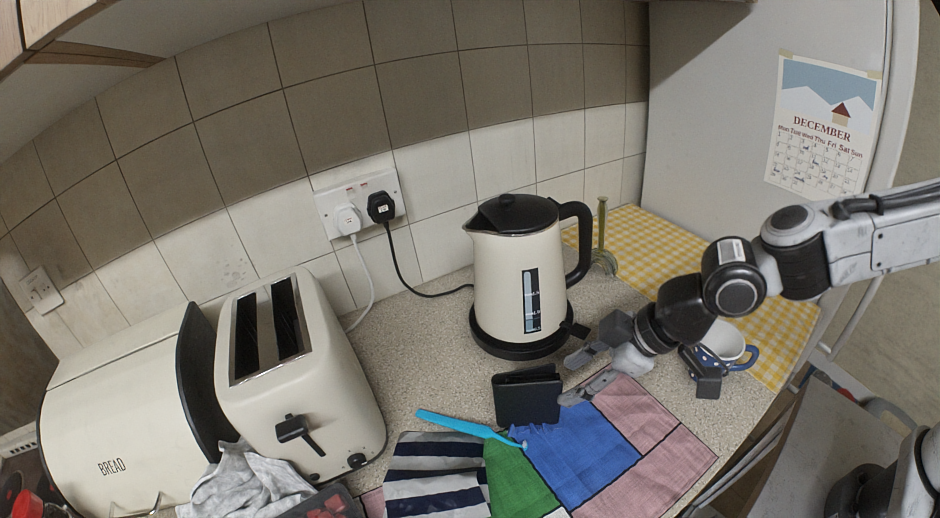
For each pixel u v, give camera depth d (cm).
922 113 43.5
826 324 47.5
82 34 11.8
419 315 64.8
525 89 62.4
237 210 49.0
